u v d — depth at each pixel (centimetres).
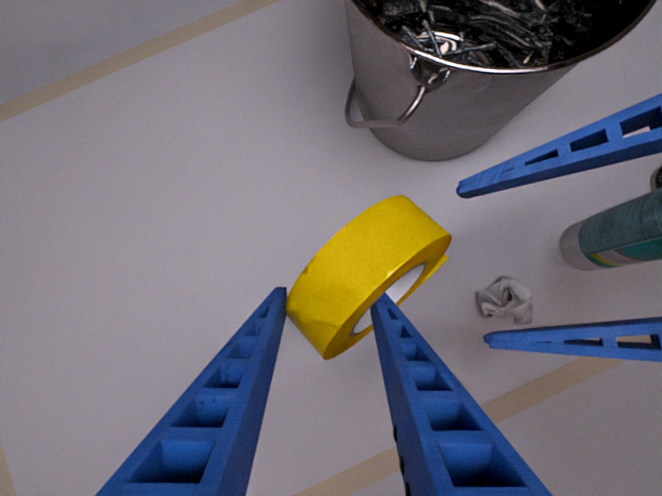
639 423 43.8
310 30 53.6
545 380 44.8
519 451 43.7
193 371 46.3
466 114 34.6
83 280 48.6
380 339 11.9
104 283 48.5
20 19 55.5
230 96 52.3
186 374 46.3
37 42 54.7
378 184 49.5
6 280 49.0
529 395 44.6
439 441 6.8
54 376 46.7
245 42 53.6
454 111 34.2
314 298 12.3
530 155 11.9
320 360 46.1
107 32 54.6
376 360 45.9
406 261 11.6
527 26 44.2
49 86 53.4
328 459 44.2
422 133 40.7
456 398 8.0
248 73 52.8
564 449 43.5
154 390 46.1
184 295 47.9
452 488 5.8
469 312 46.5
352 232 12.1
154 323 47.4
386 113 40.6
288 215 49.2
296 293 12.8
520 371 45.1
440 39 50.7
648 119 11.0
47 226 50.0
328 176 49.9
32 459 45.2
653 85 50.7
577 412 44.2
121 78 53.3
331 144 50.7
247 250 48.6
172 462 6.8
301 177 50.0
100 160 51.3
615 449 43.4
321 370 45.9
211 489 5.7
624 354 10.3
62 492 44.5
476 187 12.7
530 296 44.8
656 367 44.7
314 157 50.4
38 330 47.7
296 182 49.9
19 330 47.8
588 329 10.8
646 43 51.7
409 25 51.7
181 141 51.4
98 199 50.4
